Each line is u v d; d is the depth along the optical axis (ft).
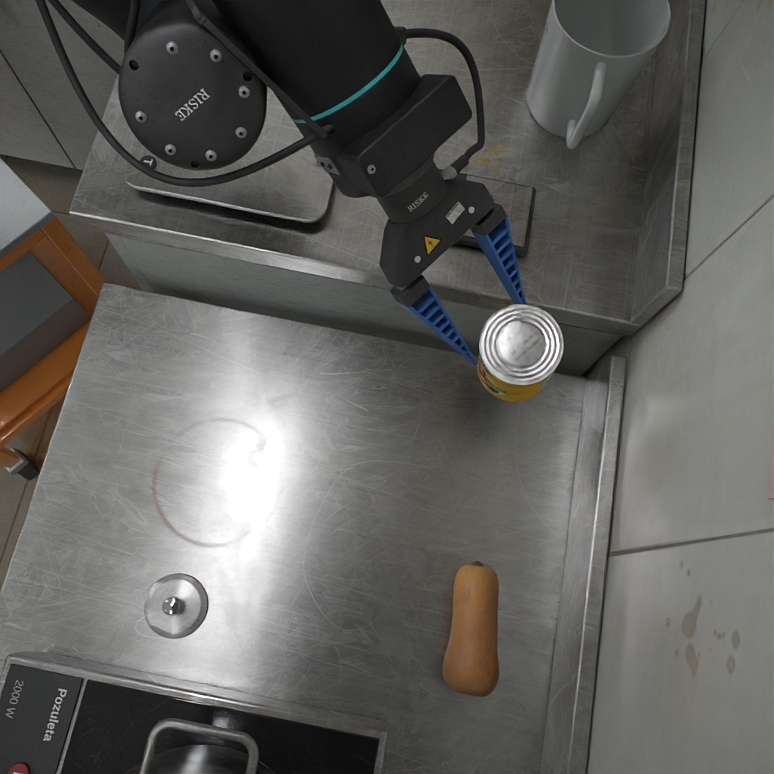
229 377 2.763
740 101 2.027
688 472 1.891
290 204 2.439
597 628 2.282
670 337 2.204
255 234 2.467
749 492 1.567
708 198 2.119
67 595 2.515
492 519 2.657
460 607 2.436
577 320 2.496
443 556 2.612
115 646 2.476
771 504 1.473
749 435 1.615
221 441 2.692
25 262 4.260
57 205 5.531
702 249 2.089
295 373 2.779
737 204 1.914
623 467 2.392
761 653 1.404
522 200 2.481
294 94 1.624
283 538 2.603
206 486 2.643
